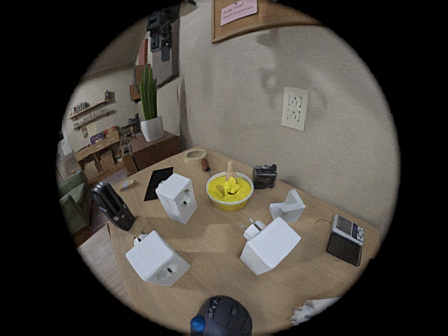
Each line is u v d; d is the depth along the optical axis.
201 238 0.223
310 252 0.171
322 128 0.238
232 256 0.190
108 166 1.795
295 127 0.288
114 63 1.121
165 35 0.134
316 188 0.310
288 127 0.308
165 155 0.675
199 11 0.226
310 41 0.135
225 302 0.101
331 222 0.219
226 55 0.315
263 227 0.158
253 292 0.126
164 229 0.233
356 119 0.158
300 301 0.090
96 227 0.784
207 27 0.274
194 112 0.591
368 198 0.176
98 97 1.268
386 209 0.121
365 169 0.174
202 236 0.228
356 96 0.134
